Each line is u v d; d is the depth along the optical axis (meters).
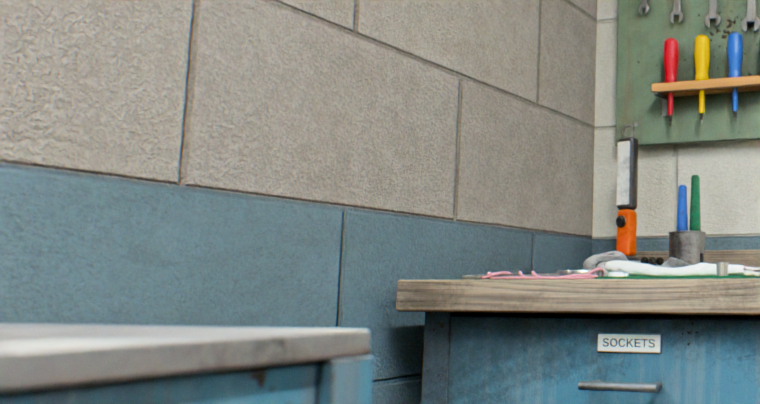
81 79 0.856
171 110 0.948
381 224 1.260
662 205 1.860
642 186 1.880
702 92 1.778
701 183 1.838
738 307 1.052
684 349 1.113
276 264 1.076
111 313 0.876
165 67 0.943
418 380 1.326
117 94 0.890
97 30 0.873
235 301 1.017
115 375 0.378
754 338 1.086
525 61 1.661
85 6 0.862
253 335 0.456
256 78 1.058
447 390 1.213
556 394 1.161
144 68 0.919
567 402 1.155
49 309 0.819
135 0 0.913
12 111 0.795
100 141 0.872
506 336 1.195
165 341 0.403
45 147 0.821
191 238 0.965
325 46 1.168
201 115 0.983
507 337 1.195
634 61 1.880
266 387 0.464
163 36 0.942
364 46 1.240
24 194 0.802
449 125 1.425
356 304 1.206
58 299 0.827
